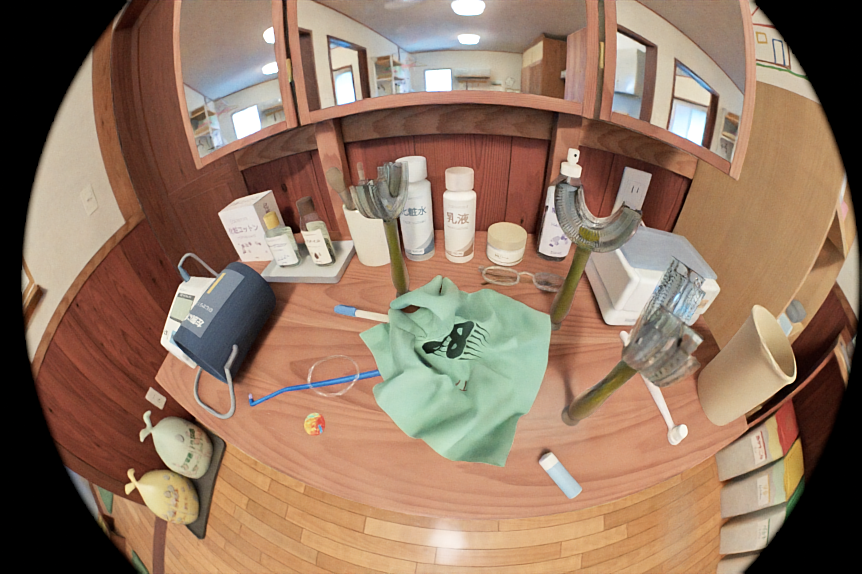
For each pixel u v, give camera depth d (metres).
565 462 0.159
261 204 0.350
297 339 0.274
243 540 0.336
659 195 0.337
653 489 0.463
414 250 0.367
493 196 0.411
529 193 0.397
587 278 0.338
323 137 0.319
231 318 0.209
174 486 0.291
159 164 0.433
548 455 0.156
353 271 0.373
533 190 0.391
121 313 0.369
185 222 0.639
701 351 0.206
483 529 0.524
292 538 0.428
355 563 0.401
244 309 0.228
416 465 0.171
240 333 0.217
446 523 0.551
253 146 0.347
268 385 0.222
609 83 0.192
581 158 0.334
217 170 0.484
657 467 0.125
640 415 0.174
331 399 0.217
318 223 0.351
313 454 0.171
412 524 0.548
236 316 0.215
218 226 0.647
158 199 0.523
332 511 0.557
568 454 0.164
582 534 0.431
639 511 0.416
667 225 0.374
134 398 0.353
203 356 0.163
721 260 0.227
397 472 0.165
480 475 0.161
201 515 0.326
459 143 0.352
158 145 0.376
